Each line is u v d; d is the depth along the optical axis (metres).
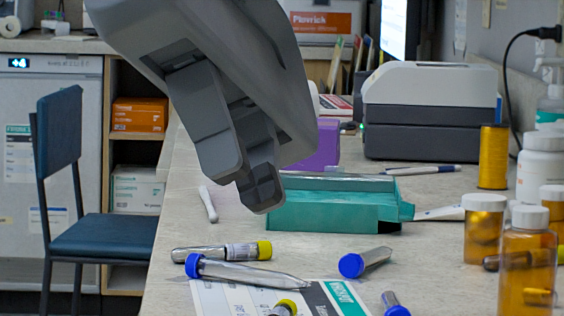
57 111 3.774
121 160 5.351
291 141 0.736
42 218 3.711
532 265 1.196
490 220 1.460
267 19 0.743
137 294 4.828
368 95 2.165
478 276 1.420
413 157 2.175
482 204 1.455
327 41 4.764
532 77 2.551
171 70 0.651
